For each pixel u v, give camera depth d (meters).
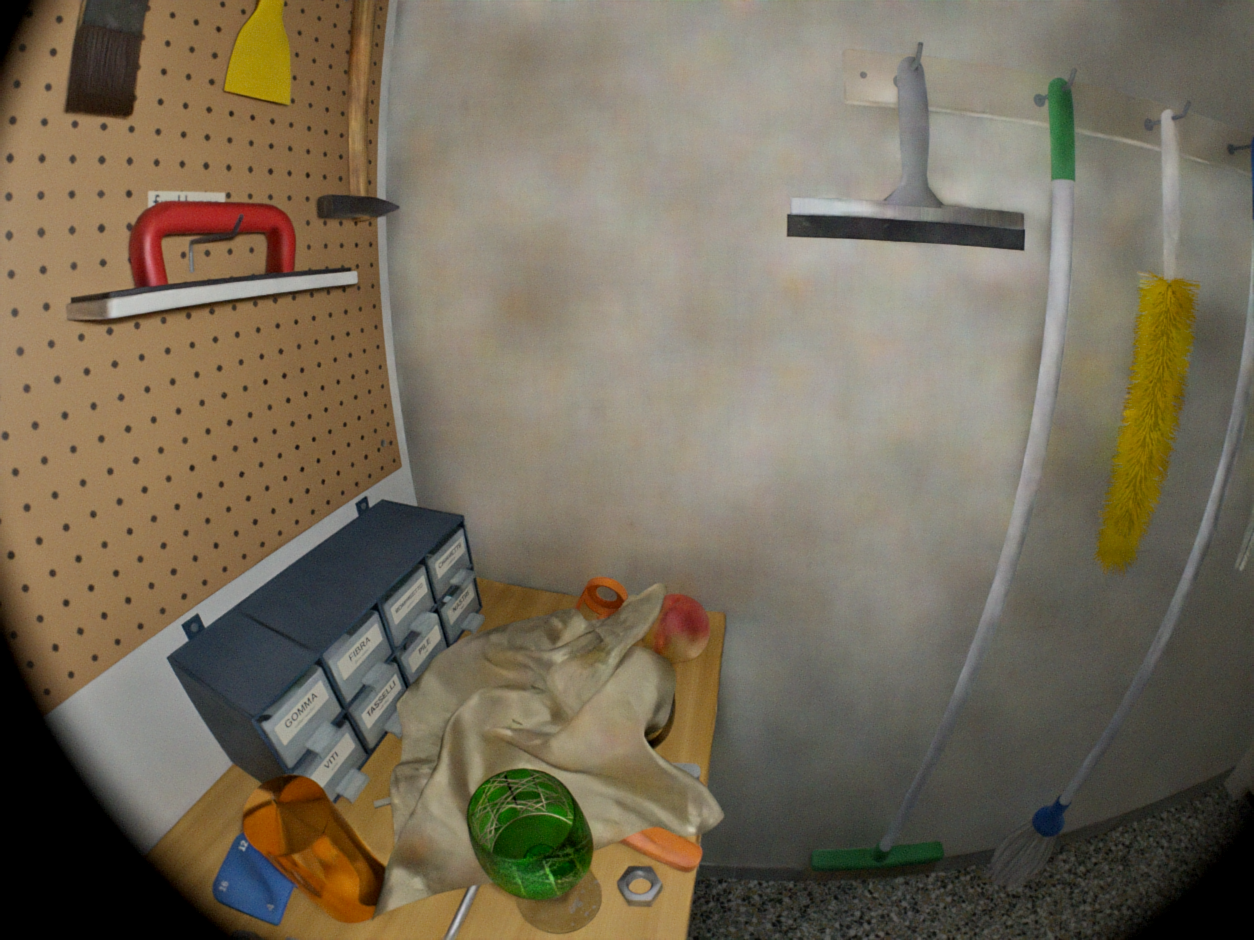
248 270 0.349
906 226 0.440
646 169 0.519
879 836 0.692
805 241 0.511
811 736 0.643
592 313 0.557
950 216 0.429
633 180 0.523
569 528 0.617
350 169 0.432
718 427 0.563
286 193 0.385
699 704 0.445
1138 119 0.407
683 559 0.603
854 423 0.540
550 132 0.524
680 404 0.563
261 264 0.364
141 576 0.220
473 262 0.566
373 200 0.457
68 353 0.179
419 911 0.194
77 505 0.176
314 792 0.194
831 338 0.526
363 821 0.258
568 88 0.512
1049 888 0.559
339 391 0.479
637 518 0.600
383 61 0.517
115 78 0.165
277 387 0.390
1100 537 0.476
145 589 0.221
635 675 0.365
